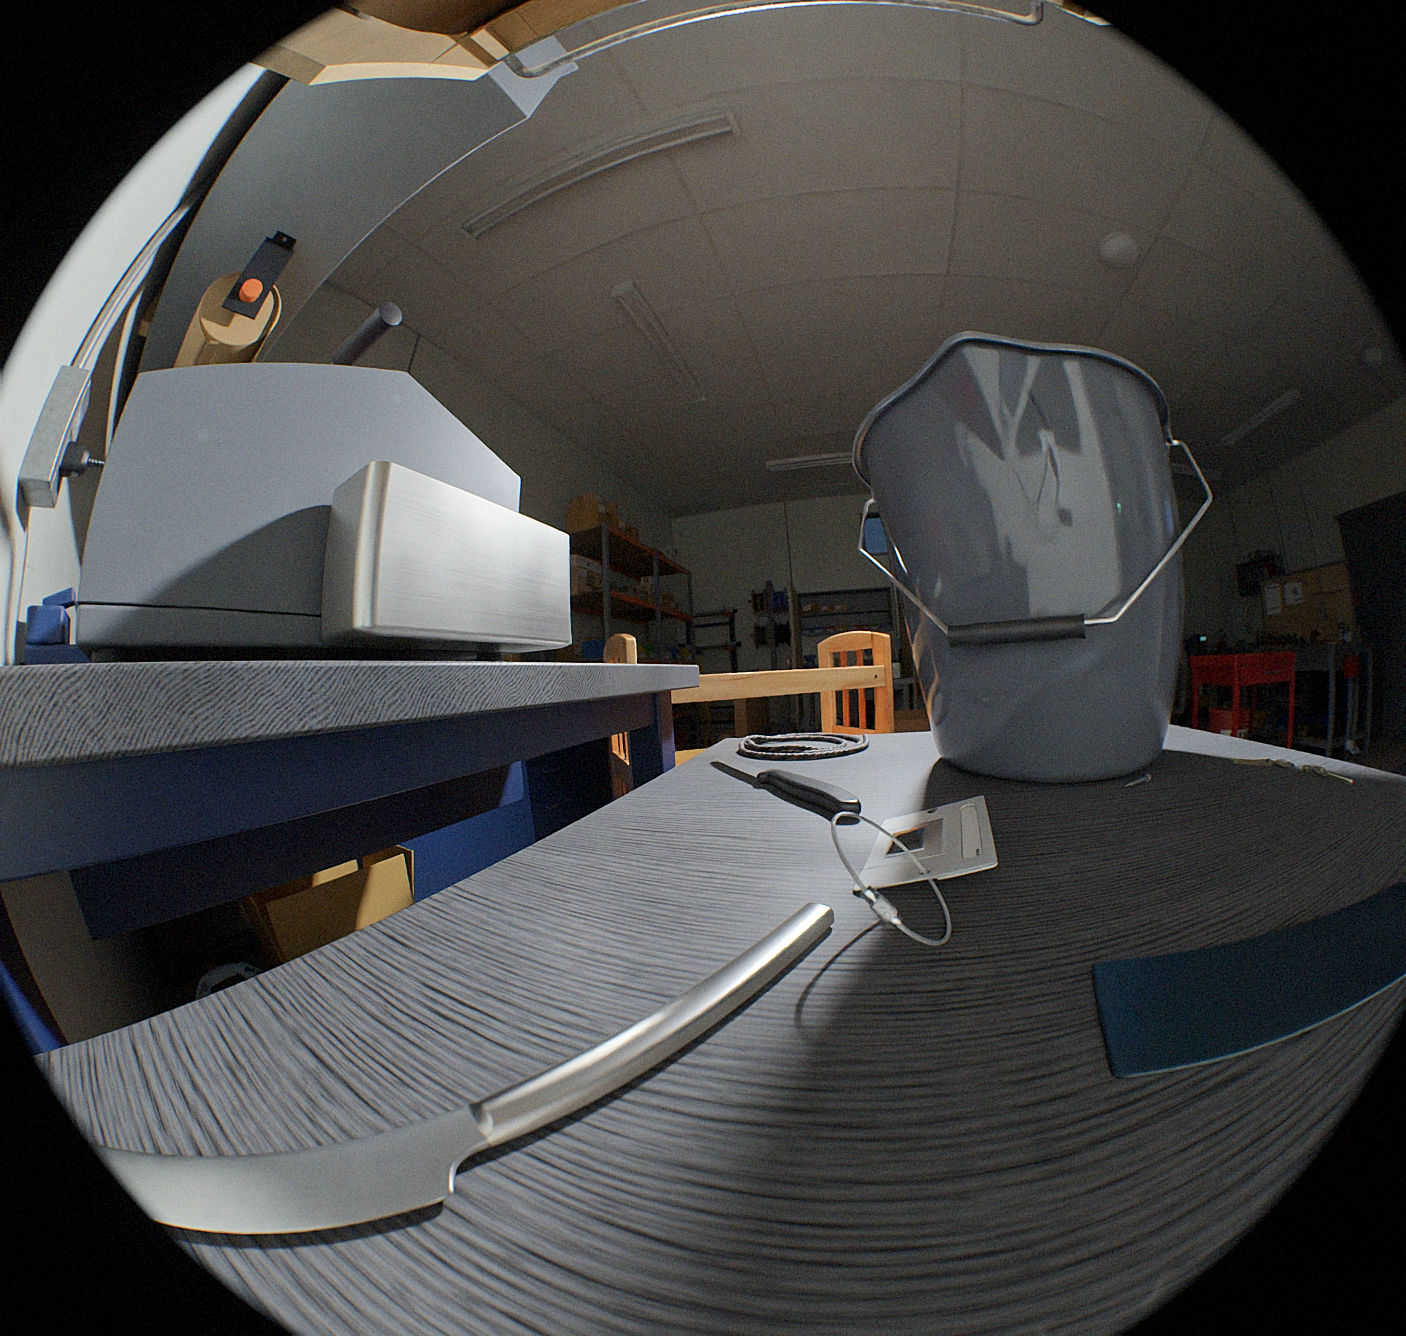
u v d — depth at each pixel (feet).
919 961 0.326
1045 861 0.451
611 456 12.241
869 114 1.938
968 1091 0.167
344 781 0.547
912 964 0.325
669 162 3.034
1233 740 0.667
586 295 5.666
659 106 2.042
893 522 1.002
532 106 0.538
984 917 0.370
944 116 1.616
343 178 0.469
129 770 0.197
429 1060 0.205
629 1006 0.305
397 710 0.564
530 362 7.290
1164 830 0.407
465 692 0.707
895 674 9.943
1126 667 0.603
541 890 0.527
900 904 0.438
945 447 0.755
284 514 0.487
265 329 0.792
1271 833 0.242
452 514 0.679
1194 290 2.169
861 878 0.507
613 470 13.208
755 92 1.826
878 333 6.815
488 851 5.386
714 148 2.811
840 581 16.308
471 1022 0.260
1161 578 0.553
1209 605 10.780
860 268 5.070
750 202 3.823
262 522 0.446
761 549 17.198
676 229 4.367
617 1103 0.197
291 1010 0.196
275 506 0.466
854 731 3.670
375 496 0.522
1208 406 4.966
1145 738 0.622
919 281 5.118
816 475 14.310
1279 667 3.308
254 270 0.546
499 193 3.029
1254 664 3.616
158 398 0.184
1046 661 0.693
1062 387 0.546
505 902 0.485
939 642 0.920
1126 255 2.428
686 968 0.362
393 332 4.940
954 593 0.837
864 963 0.341
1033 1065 0.166
